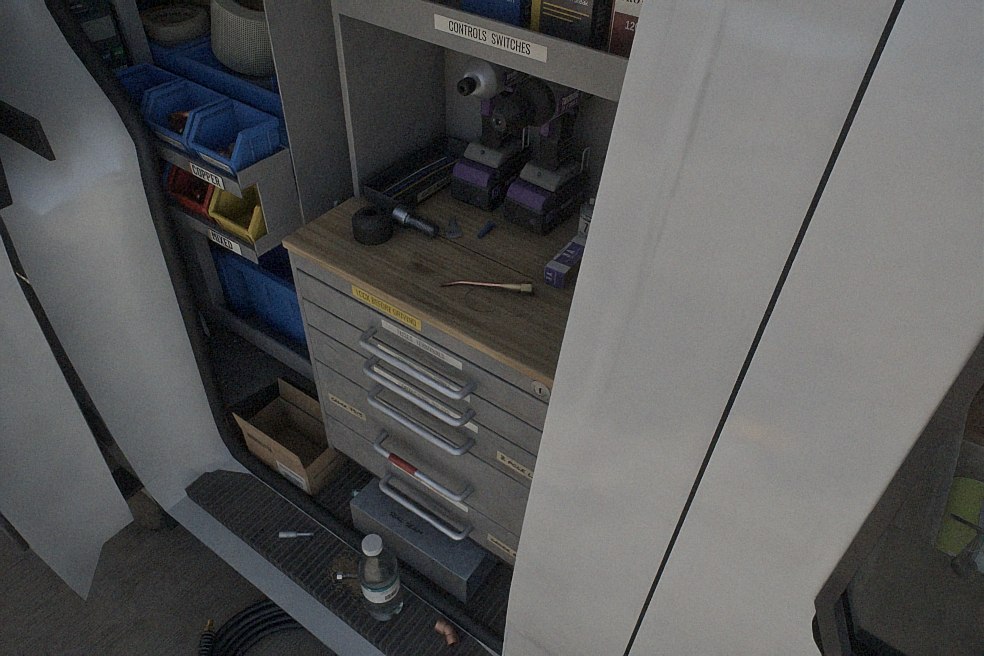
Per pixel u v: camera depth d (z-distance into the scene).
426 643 1.163
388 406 1.069
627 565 0.520
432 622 1.190
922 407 0.345
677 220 0.384
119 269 1.067
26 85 0.959
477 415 0.936
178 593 1.678
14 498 1.046
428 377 0.901
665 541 0.487
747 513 0.429
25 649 1.571
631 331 0.430
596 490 0.504
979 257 0.306
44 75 0.960
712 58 0.341
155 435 1.300
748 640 0.474
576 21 0.735
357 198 1.059
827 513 0.398
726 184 0.361
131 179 1.010
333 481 1.390
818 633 0.632
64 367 1.175
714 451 0.424
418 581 1.226
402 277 0.923
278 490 1.363
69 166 0.975
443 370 0.924
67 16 0.978
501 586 1.241
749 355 0.403
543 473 0.529
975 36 0.278
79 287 1.054
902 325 0.335
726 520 0.441
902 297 0.330
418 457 1.103
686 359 0.415
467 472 1.037
